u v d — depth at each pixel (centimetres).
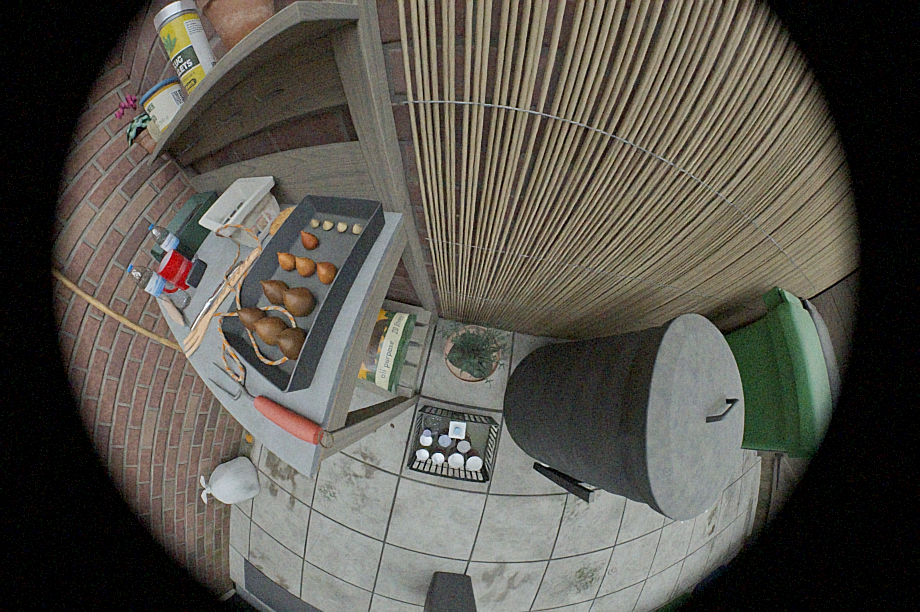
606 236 33.0
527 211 33.4
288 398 18.2
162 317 29.4
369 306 30.0
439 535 46.8
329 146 25.2
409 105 21.5
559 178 26.6
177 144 21.5
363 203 31.5
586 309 62.7
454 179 31.2
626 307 55.8
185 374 36.1
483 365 65.2
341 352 22.4
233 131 22.3
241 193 33.5
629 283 43.8
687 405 17.6
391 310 87.2
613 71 12.1
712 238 22.4
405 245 42.0
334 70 16.1
